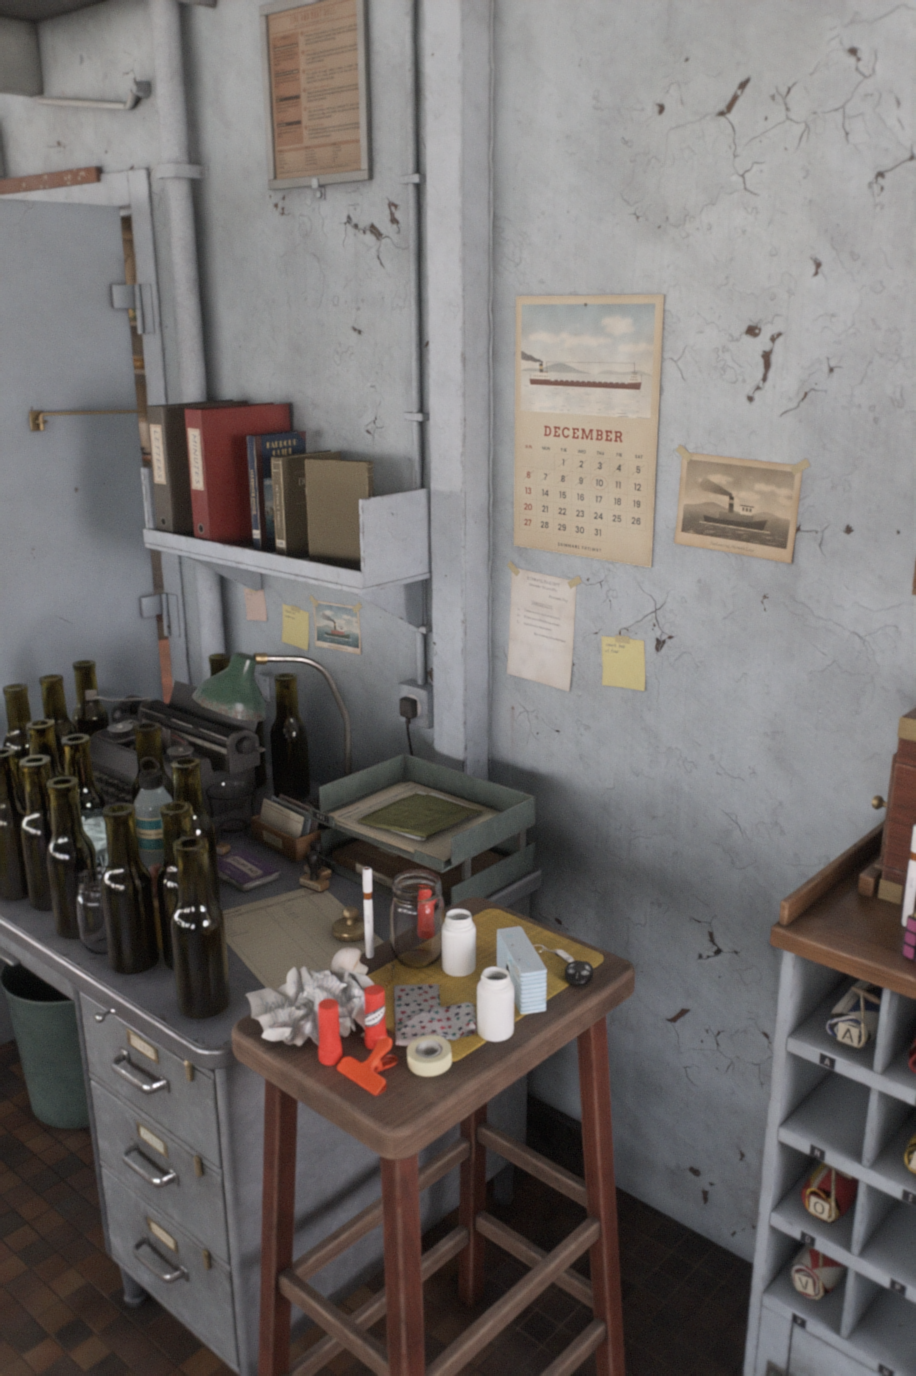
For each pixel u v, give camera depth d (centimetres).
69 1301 212.7
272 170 233.9
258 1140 174.1
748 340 176.8
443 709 228.6
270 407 243.9
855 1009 153.3
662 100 176.9
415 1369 149.0
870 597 173.7
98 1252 223.6
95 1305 211.8
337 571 213.4
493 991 148.2
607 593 205.5
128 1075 178.4
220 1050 162.9
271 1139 158.5
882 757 178.5
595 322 193.5
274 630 271.4
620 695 209.0
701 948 210.4
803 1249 173.2
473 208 199.2
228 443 238.2
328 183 224.7
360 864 210.6
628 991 166.3
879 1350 161.4
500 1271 218.7
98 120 269.7
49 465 266.6
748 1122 212.8
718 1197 221.9
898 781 153.6
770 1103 161.7
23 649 271.0
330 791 215.8
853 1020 152.9
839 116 160.3
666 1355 201.0
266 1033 148.8
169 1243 190.0
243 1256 176.8
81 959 185.2
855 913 155.5
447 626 222.5
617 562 202.5
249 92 235.0
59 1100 254.0
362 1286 215.5
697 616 194.4
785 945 151.7
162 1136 182.6
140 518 287.4
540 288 199.6
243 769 229.8
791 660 184.8
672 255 181.8
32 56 277.1
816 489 175.3
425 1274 197.0
